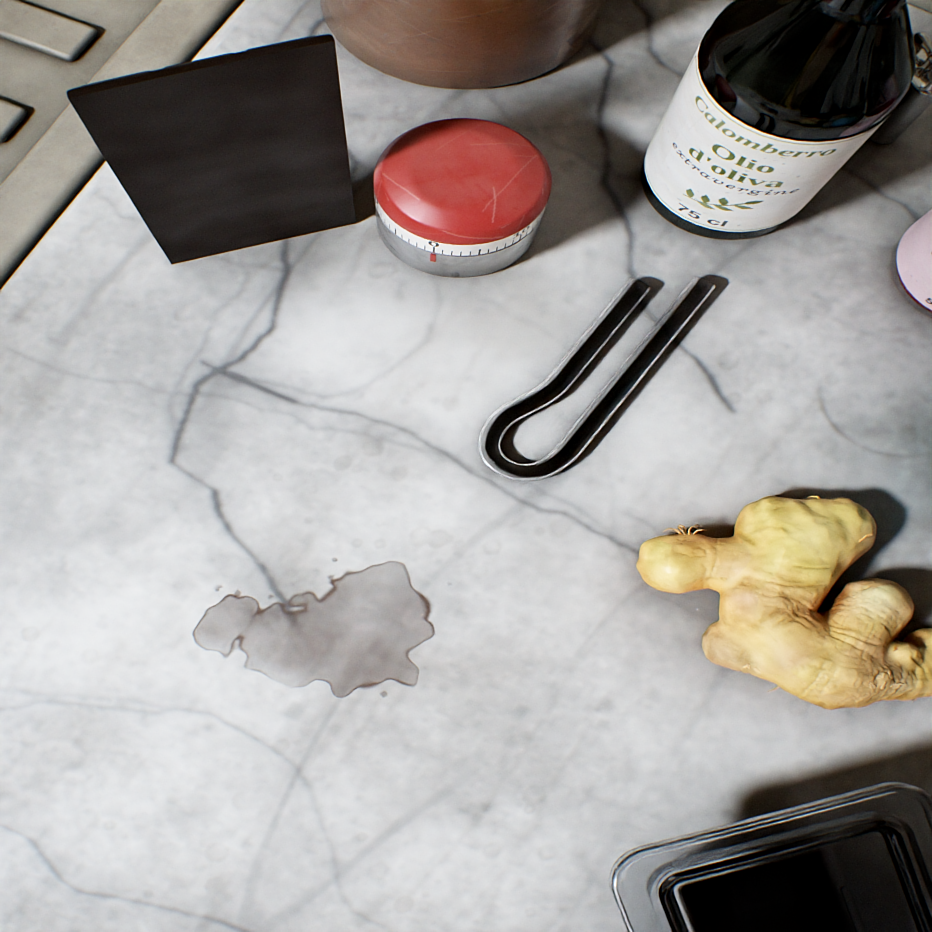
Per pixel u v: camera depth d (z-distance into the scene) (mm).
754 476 511
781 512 481
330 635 494
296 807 484
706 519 507
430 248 480
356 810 484
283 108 390
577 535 505
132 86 349
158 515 500
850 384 519
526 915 480
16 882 474
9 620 491
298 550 500
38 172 521
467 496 505
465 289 519
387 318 516
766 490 510
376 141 528
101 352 509
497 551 502
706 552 480
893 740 496
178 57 533
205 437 505
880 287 526
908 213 532
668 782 490
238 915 476
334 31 525
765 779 492
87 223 518
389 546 501
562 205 527
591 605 500
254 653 493
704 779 491
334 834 482
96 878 476
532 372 514
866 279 526
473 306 518
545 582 501
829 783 492
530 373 514
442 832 484
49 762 483
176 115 376
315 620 495
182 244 494
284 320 514
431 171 462
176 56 532
